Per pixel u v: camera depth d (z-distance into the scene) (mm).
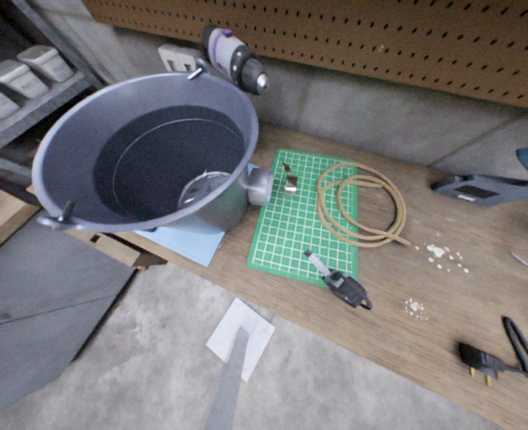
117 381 911
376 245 333
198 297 1079
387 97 331
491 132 318
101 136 216
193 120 278
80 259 715
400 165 430
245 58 223
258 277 322
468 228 356
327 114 414
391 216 371
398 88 311
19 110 520
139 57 487
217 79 212
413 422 828
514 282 311
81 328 851
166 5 311
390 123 374
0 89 571
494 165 367
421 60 245
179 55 392
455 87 256
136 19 357
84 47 538
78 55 585
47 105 545
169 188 354
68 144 186
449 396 248
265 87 234
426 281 314
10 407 875
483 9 189
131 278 1126
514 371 243
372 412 846
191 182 410
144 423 842
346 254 334
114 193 217
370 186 399
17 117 506
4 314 552
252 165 437
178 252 343
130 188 253
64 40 545
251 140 166
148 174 295
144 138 266
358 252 339
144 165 284
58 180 163
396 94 321
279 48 301
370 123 392
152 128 266
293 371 917
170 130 285
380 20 226
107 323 1026
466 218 366
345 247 340
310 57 295
